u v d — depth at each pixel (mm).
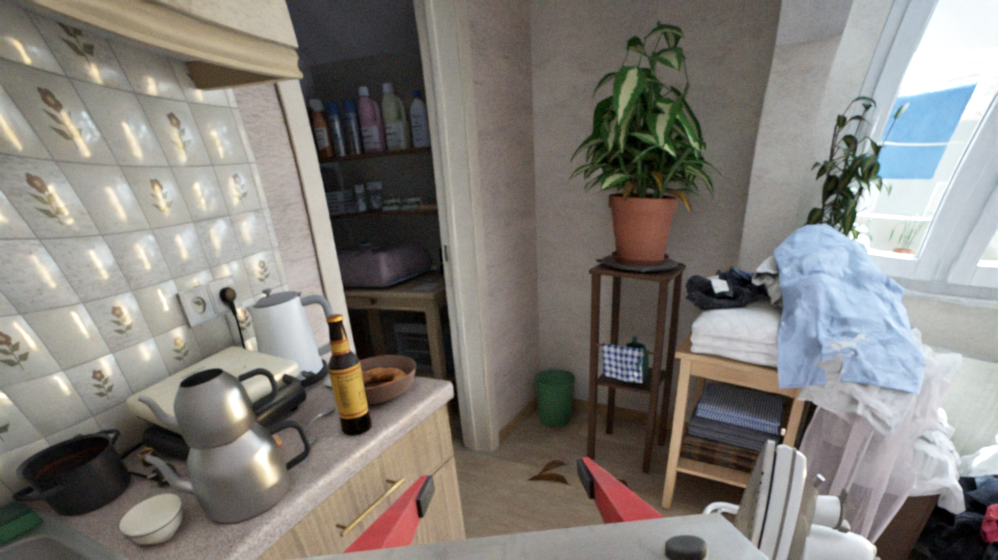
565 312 2656
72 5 596
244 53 752
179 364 1061
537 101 2006
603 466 2553
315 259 1327
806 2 1354
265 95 1041
